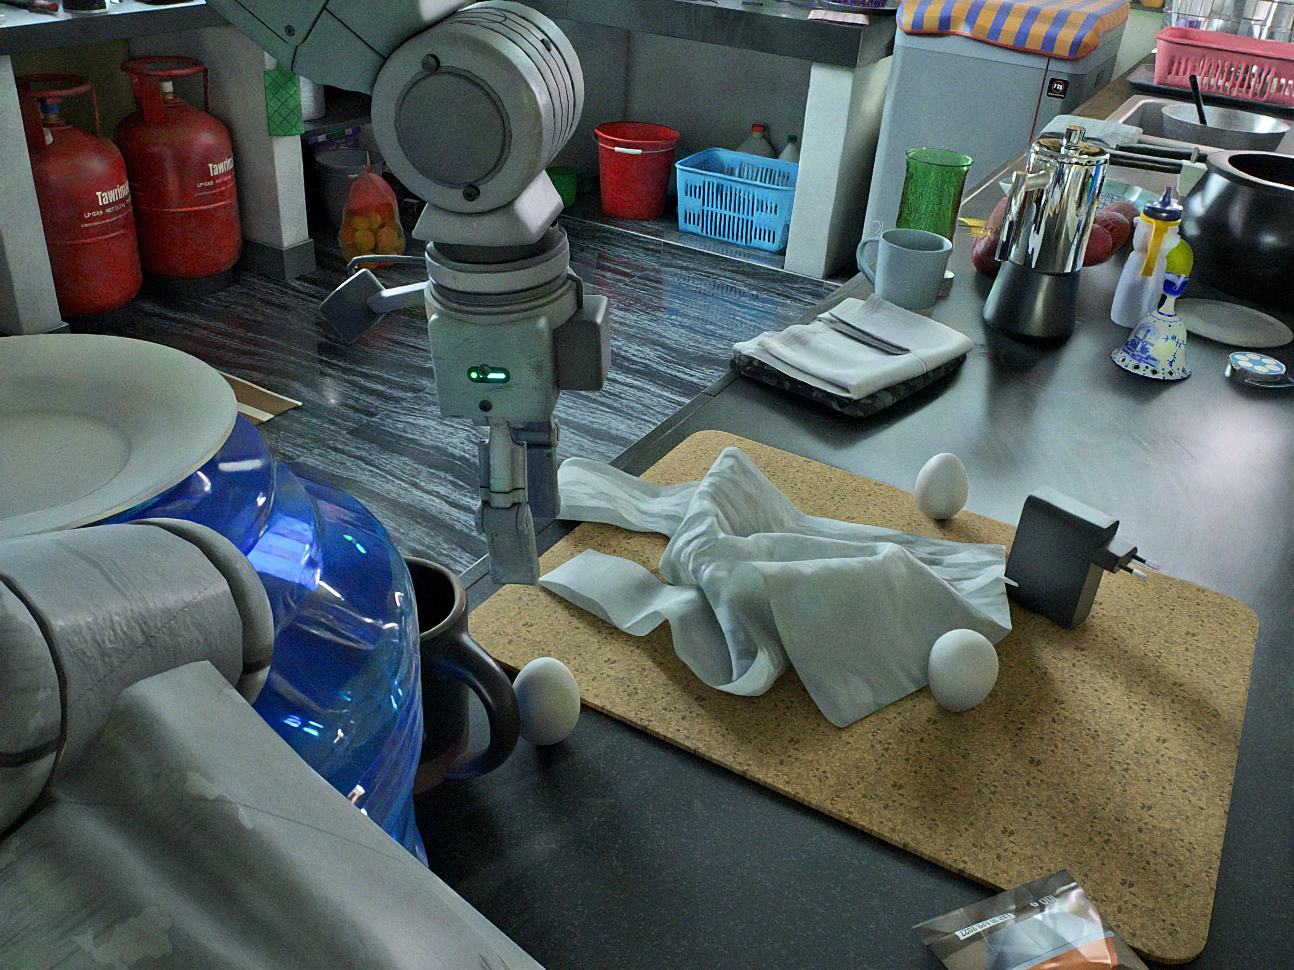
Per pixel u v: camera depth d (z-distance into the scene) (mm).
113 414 374
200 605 65
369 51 436
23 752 50
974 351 1216
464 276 477
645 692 698
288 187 3340
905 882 589
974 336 1253
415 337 3141
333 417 2705
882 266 1232
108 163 2844
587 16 3646
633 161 3896
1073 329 1256
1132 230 1417
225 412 359
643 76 4459
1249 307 1403
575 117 482
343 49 438
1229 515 947
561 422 2763
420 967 57
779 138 4281
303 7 431
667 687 703
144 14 2720
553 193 501
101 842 53
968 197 1747
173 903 52
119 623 58
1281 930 577
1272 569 878
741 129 4344
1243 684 744
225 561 70
